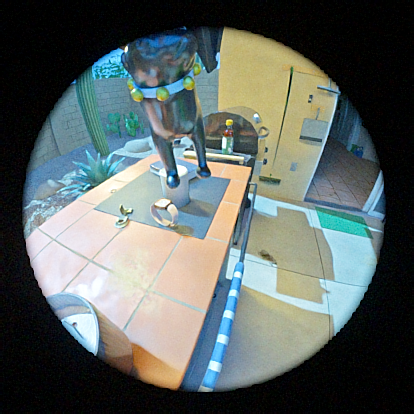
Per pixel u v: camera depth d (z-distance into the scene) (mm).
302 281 1178
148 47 53
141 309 240
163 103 77
